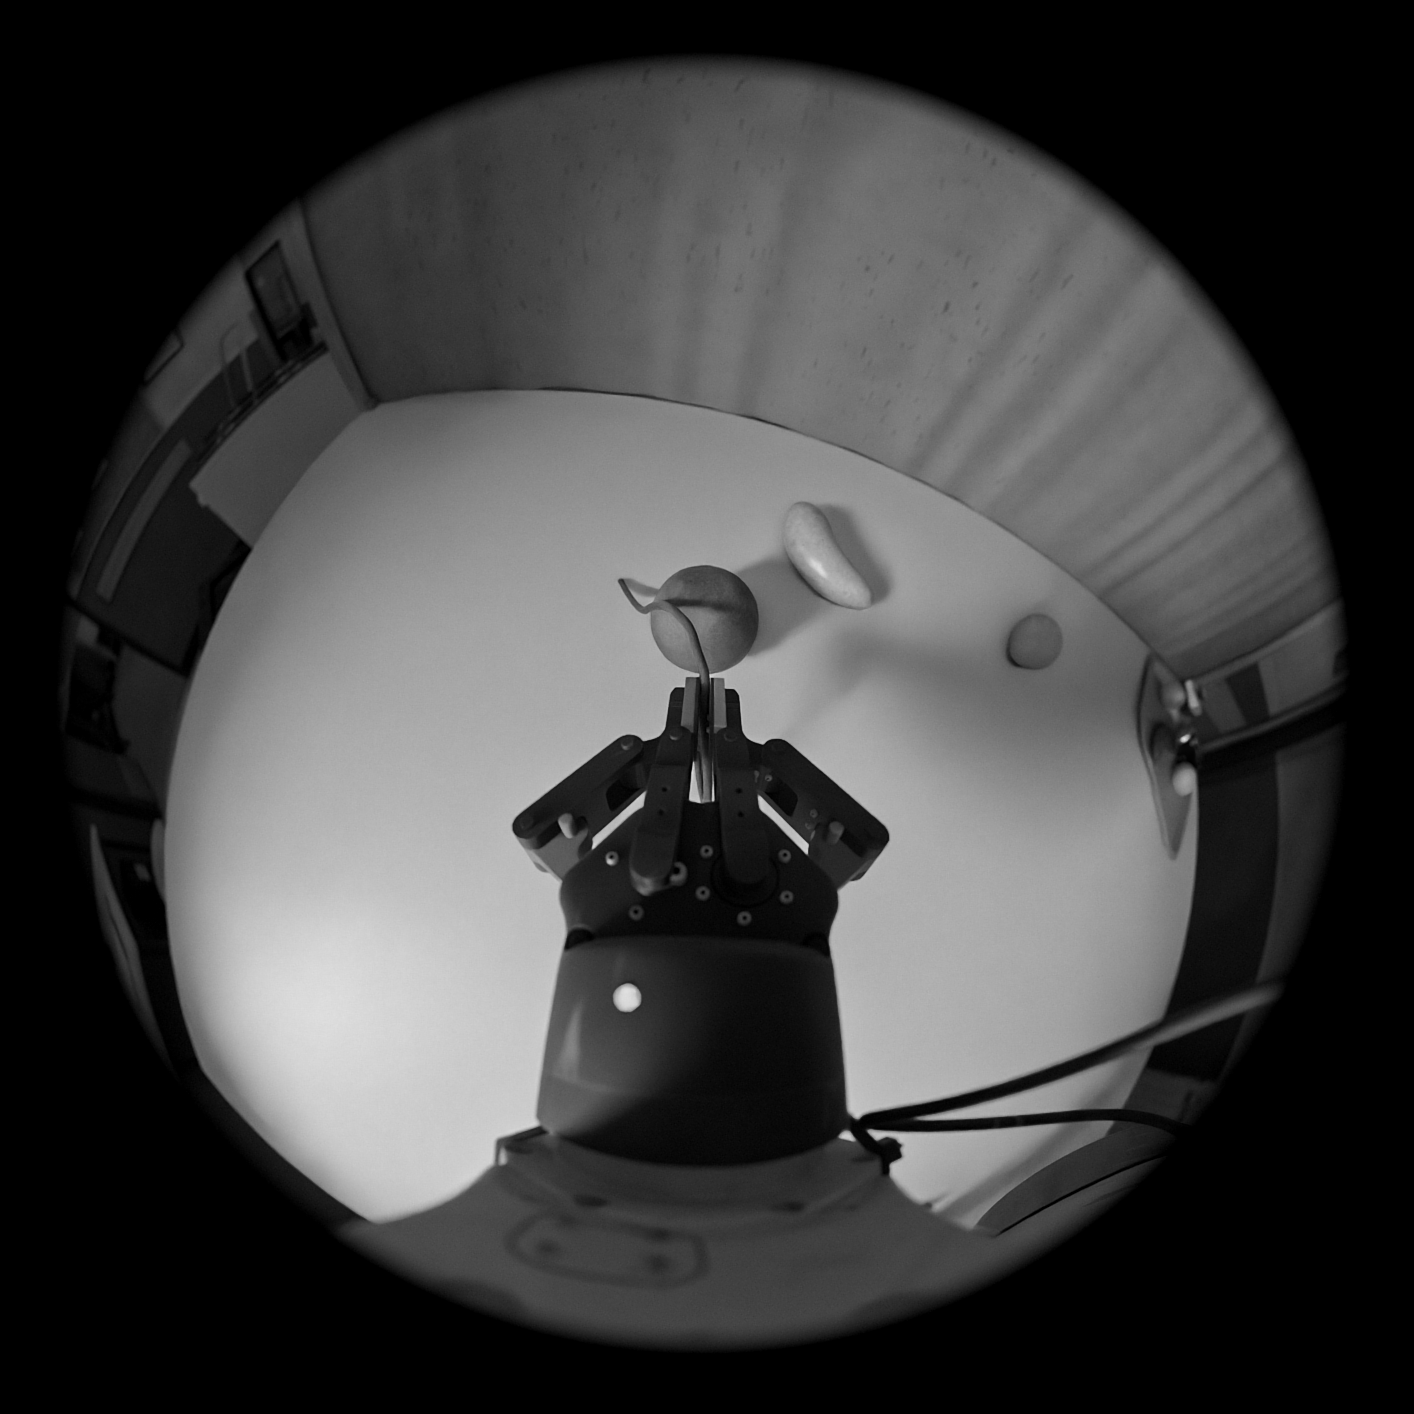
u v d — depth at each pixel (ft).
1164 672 1.264
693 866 0.341
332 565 0.864
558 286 0.752
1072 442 0.764
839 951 0.745
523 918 0.691
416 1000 0.572
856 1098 0.609
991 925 0.791
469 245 0.494
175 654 2.221
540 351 1.029
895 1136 0.552
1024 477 1.027
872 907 0.784
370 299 0.549
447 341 0.907
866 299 0.664
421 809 0.723
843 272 0.601
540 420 1.134
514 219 0.433
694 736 0.511
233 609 0.749
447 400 1.163
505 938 0.670
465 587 0.896
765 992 0.189
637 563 0.973
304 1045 0.390
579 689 0.856
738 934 0.288
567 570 0.944
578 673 0.866
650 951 0.207
